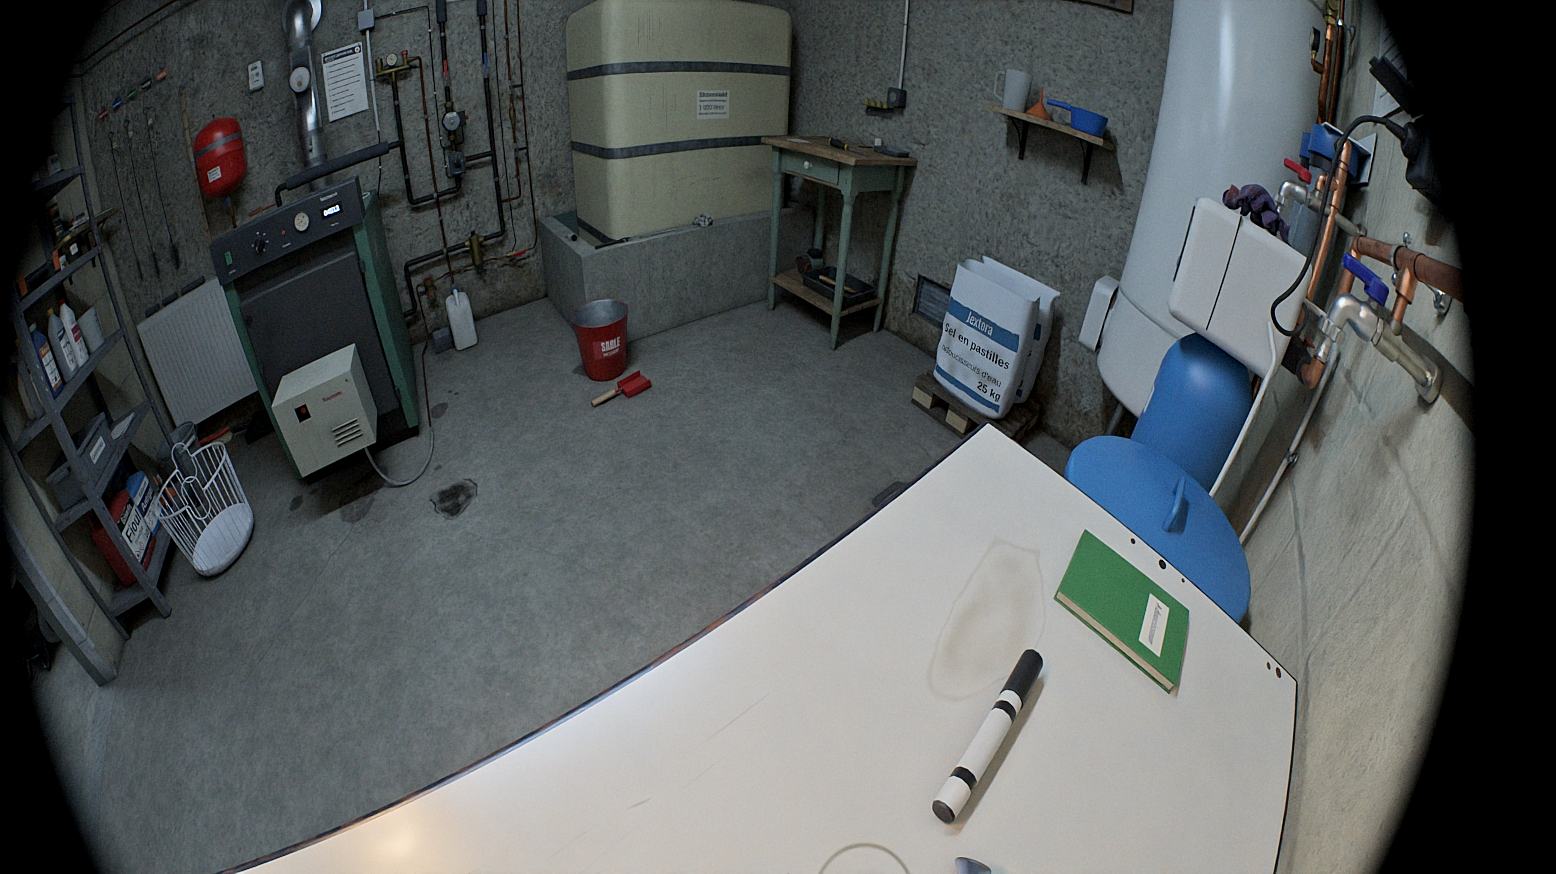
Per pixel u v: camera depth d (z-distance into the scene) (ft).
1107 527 1.353
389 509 4.841
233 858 1.703
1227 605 1.254
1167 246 3.047
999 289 5.139
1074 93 4.419
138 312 3.665
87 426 2.142
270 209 5.030
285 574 3.910
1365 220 0.949
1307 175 1.207
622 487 5.348
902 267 7.789
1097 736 0.848
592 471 5.522
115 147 2.347
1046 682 0.975
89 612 1.885
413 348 7.788
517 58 6.731
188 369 4.577
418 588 4.105
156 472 4.039
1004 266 5.805
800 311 8.945
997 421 5.908
